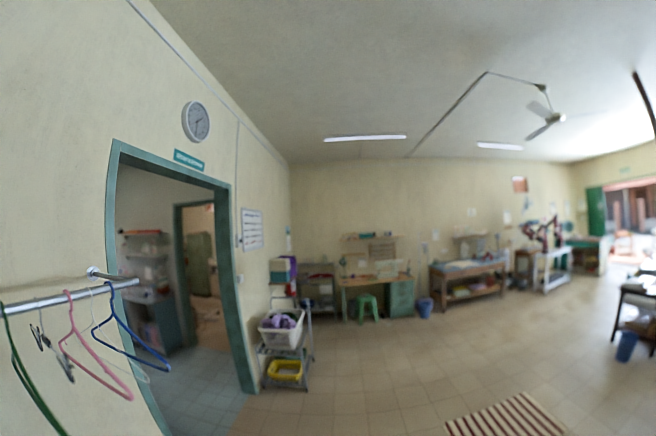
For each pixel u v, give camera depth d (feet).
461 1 2.412
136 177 8.400
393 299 10.924
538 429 1.875
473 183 13.086
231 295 5.470
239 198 6.392
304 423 4.099
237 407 4.490
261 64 4.453
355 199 13.388
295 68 4.798
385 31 3.574
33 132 0.742
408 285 10.940
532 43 2.813
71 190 1.339
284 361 6.450
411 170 13.352
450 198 13.102
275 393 5.391
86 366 1.051
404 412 4.190
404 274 11.881
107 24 1.242
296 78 5.234
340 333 9.901
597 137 6.411
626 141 5.432
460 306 10.896
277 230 10.398
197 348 7.664
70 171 1.310
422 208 13.152
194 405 4.142
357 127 8.761
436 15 2.921
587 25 1.435
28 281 0.679
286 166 13.119
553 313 6.515
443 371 5.666
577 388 2.202
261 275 7.692
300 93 6.005
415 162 13.375
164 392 4.290
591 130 5.917
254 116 7.078
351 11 3.053
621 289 2.825
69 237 1.290
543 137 8.219
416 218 13.128
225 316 5.434
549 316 6.449
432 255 12.910
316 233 13.352
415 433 3.329
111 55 1.536
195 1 2.204
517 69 3.932
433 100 6.412
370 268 13.050
